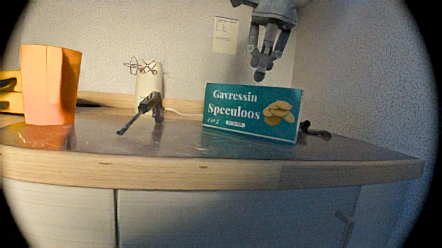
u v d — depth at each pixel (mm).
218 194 285
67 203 244
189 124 508
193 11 778
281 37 386
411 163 327
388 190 363
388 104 450
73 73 354
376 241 386
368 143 483
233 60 841
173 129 420
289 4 326
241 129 417
